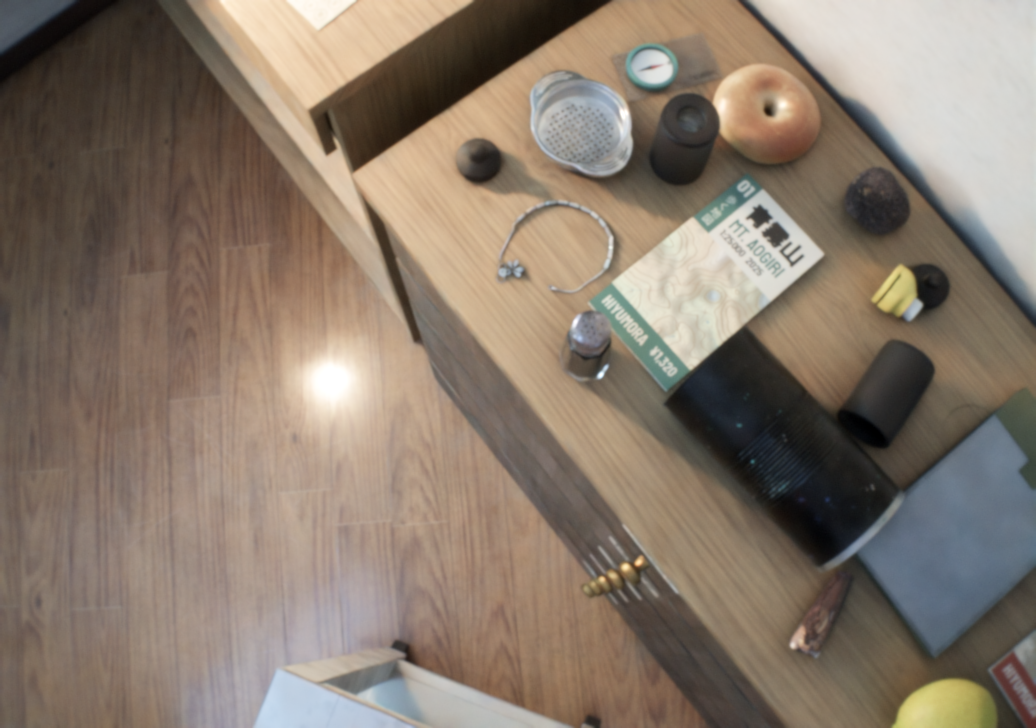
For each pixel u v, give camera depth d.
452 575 1.707
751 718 1.071
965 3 0.759
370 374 1.794
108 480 1.740
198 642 1.670
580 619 1.690
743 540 0.875
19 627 1.669
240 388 1.785
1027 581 0.866
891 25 0.858
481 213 0.950
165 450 1.755
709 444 0.835
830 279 0.938
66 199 1.878
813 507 0.792
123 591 1.690
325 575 1.704
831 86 1.002
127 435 1.761
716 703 1.259
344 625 1.683
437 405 1.782
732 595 0.863
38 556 1.702
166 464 1.749
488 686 1.660
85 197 1.879
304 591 1.696
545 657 1.673
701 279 0.930
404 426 1.771
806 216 0.954
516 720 1.439
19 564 1.698
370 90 0.996
